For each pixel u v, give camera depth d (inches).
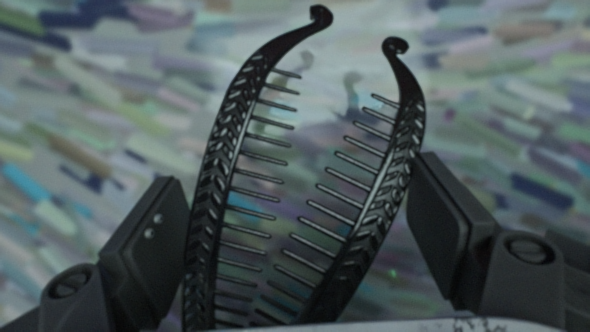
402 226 6.51
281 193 6.33
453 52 6.20
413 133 4.20
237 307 6.53
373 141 6.31
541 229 6.65
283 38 4.44
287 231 6.42
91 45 5.90
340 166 6.33
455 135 6.37
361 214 4.03
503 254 2.58
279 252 6.45
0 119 5.96
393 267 6.59
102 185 6.17
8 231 6.18
